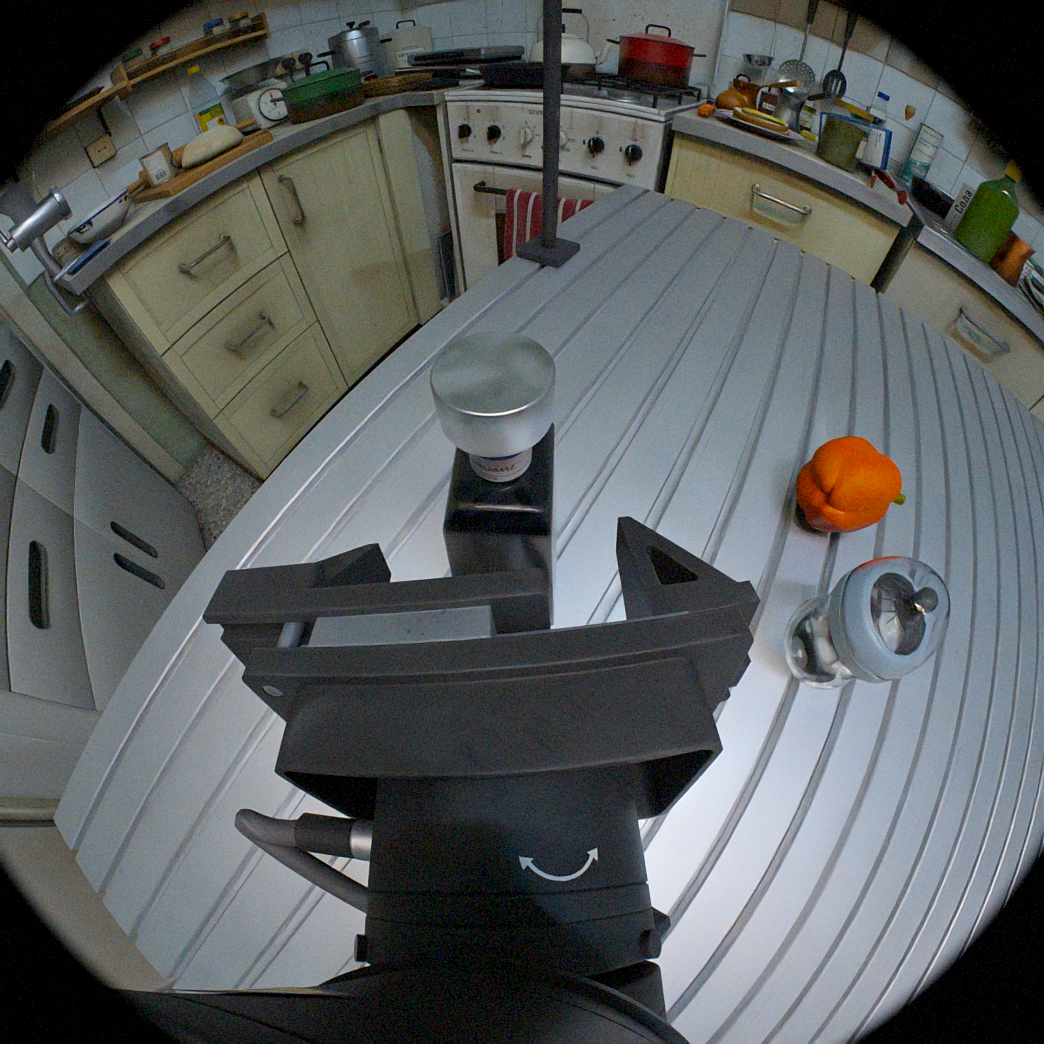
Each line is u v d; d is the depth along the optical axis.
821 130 0.476
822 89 0.542
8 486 0.360
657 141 0.598
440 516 0.308
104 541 0.599
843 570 0.278
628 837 0.062
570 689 0.072
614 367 0.373
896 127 0.495
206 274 0.630
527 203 0.814
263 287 0.774
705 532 0.297
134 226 0.424
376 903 0.052
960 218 0.395
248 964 0.155
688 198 0.678
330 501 0.316
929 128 0.403
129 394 0.917
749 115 0.495
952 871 0.150
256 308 0.789
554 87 0.274
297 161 0.638
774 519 0.300
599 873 0.053
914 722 0.218
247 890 0.185
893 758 0.209
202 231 0.565
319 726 0.069
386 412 0.355
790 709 0.236
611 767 0.072
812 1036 0.111
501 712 0.069
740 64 0.609
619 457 0.342
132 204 0.559
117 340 0.800
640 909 0.052
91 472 0.636
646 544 0.129
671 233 0.523
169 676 0.259
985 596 0.255
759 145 0.489
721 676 0.080
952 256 0.388
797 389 0.364
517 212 0.849
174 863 0.191
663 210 0.549
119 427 0.921
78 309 0.478
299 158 0.634
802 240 0.609
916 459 0.336
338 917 0.183
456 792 0.061
